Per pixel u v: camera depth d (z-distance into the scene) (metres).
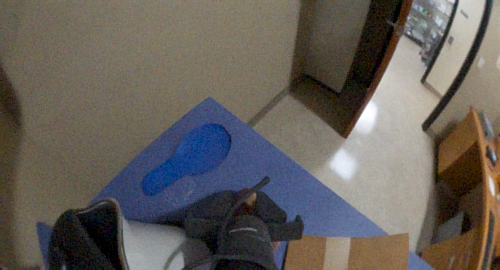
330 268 0.215
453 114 0.970
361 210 1.049
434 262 0.457
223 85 0.959
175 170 0.323
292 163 0.338
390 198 1.062
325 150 1.360
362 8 0.940
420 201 0.983
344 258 0.222
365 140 1.394
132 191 0.303
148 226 0.140
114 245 0.155
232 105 1.131
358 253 0.222
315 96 1.717
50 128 0.306
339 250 0.232
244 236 0.147
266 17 0.898
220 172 0.332
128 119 0.594
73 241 0.061
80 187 0.450
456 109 0.914
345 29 1.162
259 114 1.505
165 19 0.503
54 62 0.249
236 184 0.317
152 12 0.449
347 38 1.200
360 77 1.801
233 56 0.890
